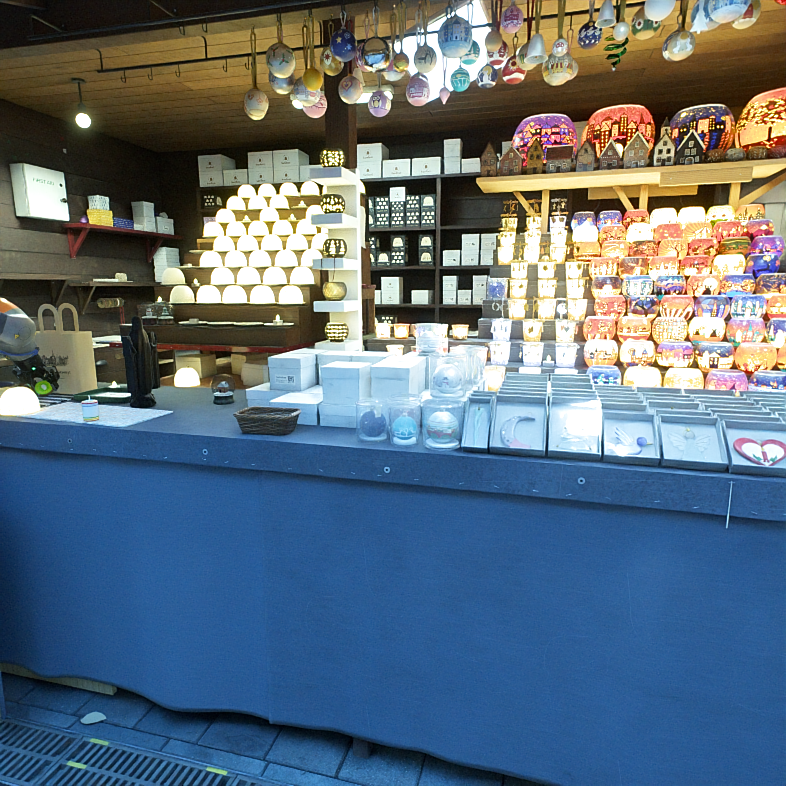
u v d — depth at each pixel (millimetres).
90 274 3994
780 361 1751
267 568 1483
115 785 1470
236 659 1582
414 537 1351
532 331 1984
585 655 1291
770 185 2444
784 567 1142
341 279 2109
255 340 2205
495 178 2475
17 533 1702
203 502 1507
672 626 1215
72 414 1671
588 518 1230
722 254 2259
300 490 1414
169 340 2312
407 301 4263
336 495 1389
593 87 3109
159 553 1564
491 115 3596
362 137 4112
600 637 1272
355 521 1387
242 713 1612
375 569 1396
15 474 1663
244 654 1569
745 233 2329
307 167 4049
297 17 1820
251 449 1415
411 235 4164
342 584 1432
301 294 2307
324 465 1367
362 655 1449
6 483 1683
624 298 2238
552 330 2104
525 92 3176
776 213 3547
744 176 2233
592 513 1226
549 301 2113
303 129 3903
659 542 1194
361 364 1563
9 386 1724
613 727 1296
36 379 2010
